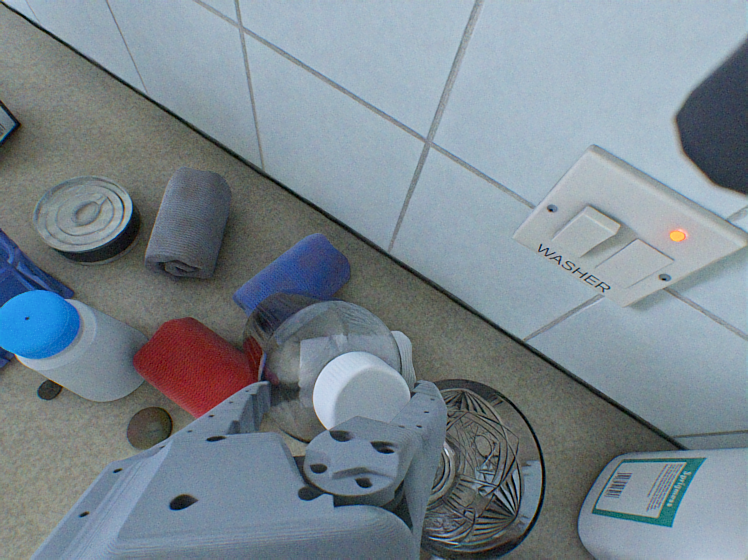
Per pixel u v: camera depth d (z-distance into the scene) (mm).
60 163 396
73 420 315
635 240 223
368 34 231
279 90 311
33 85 426
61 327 237
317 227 408
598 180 210
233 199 407
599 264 252
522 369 381
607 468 348
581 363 363
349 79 264
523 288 328
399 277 400
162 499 70
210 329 328
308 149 348
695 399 313
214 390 287
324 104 295
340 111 291
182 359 291
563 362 378
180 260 328
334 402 130
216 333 355
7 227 365
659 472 292
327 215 437
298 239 400
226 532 64
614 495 313
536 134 220
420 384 153
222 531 64
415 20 210
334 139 319
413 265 397
